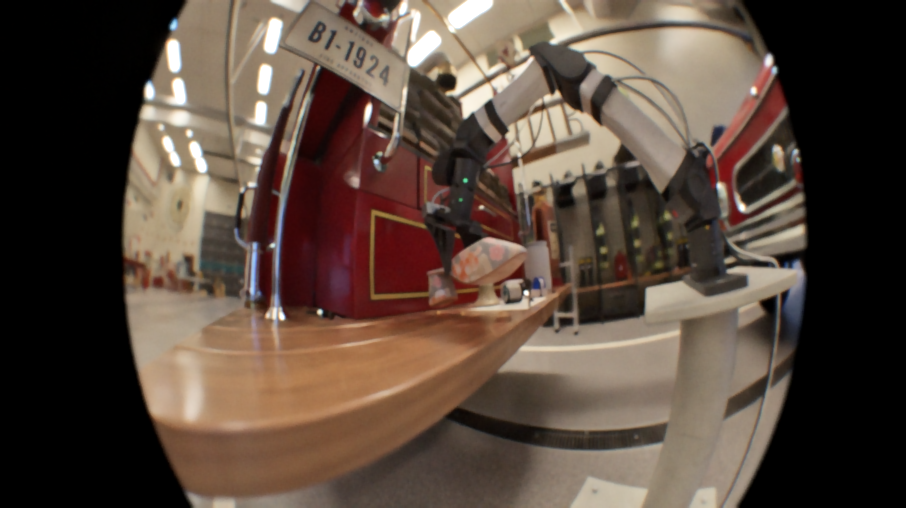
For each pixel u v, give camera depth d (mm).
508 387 1265
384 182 471
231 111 1816
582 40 2288
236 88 2511
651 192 2141
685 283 185
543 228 1367
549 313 486
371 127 444
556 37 3423
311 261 634
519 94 331
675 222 1993
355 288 377
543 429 754
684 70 1474
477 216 852
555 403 944
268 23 1736
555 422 778
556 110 3428
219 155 3684
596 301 2818
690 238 153
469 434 810
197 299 2381
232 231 6321
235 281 6322
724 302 65
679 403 121
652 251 1960
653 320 137
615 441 502
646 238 2347
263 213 386
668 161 159
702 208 120
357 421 77
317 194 674
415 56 4754
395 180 503
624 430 523
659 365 817
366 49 306
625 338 1532
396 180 506
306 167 643
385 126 505
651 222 2296
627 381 861
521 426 818
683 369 131
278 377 78
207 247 4532
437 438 784
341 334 229
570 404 888
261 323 199
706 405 73
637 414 560
